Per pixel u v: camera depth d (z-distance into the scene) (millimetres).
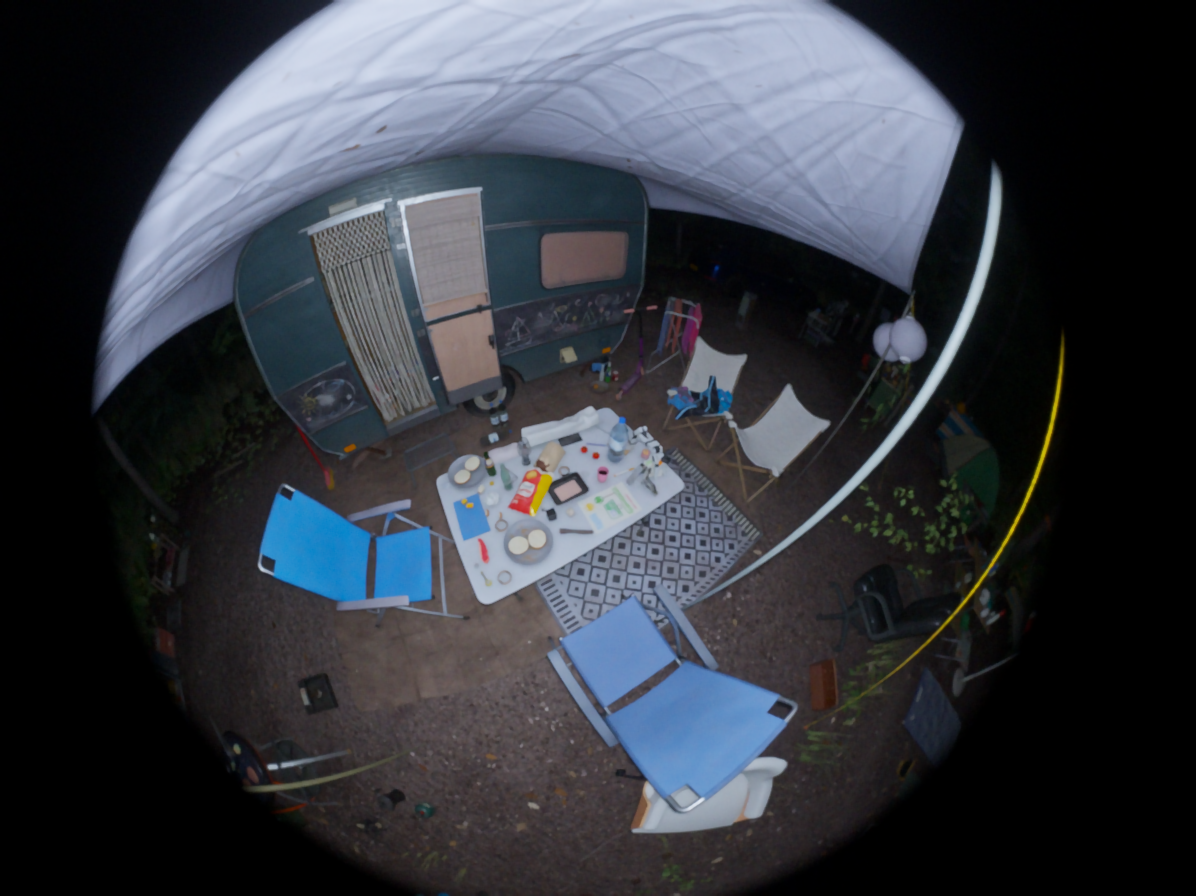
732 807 383
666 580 1800
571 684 870
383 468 2367
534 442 1697
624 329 3180
